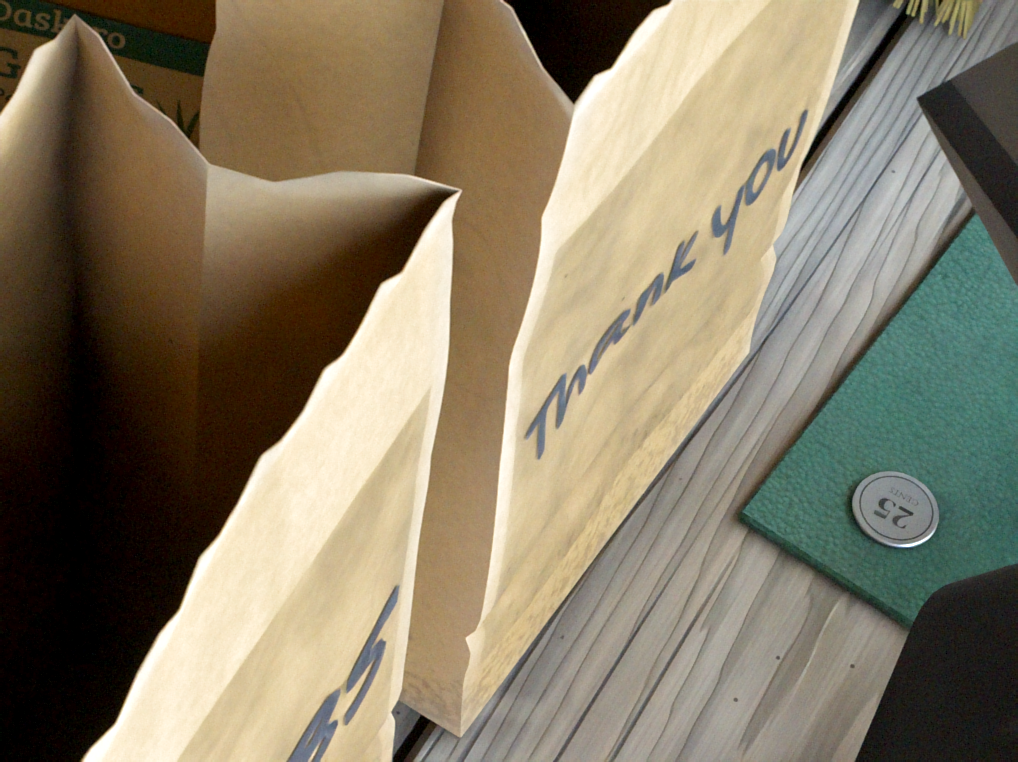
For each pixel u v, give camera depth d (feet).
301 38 1.565
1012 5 2.646
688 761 2.145
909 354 2.380
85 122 1.466
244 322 1.491
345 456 1.414
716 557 2.245
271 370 1.534
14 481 1.708
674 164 1.742
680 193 1.800
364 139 1.646
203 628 1.323
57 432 1.739
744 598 2.232
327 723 1.705
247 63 1.587
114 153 1.453
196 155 1.370
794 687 2.201
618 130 1.579
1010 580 0.183
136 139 1.420
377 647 1.741
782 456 2.299
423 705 2.098
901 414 2.345
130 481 1.784
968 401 2.369
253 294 1.468
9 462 1.683
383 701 1.856
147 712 1.286
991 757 0.165
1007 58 0.354
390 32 1.557
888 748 0.172
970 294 2.430
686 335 2.086
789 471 2.289
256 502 1.319
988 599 0.182
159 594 1.906
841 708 2.201
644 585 2.216
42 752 2.021
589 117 1.487
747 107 1.855
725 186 1.930
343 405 1.379
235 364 1.526
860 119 2.523
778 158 2.012
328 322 1.498
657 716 2.159
